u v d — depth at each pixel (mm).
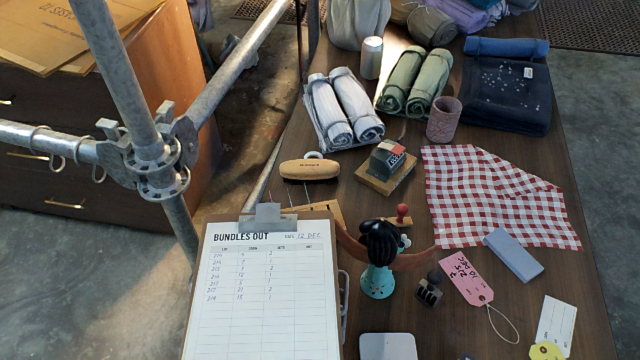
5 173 1713
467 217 1015
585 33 2871
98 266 1785
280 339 617
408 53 1334
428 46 1485
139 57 1362
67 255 1821
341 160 1141
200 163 1937
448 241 969
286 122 2349
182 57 1636
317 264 696
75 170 1598
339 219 975
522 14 1618
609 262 1768
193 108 1022
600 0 3157
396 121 1238
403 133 1205
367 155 1151
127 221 1807
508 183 1079
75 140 955
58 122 1407
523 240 972
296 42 2864
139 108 791
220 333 624
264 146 2231
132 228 1907
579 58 2706
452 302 879
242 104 2453
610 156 2155
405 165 1091
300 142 1187
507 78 1285
